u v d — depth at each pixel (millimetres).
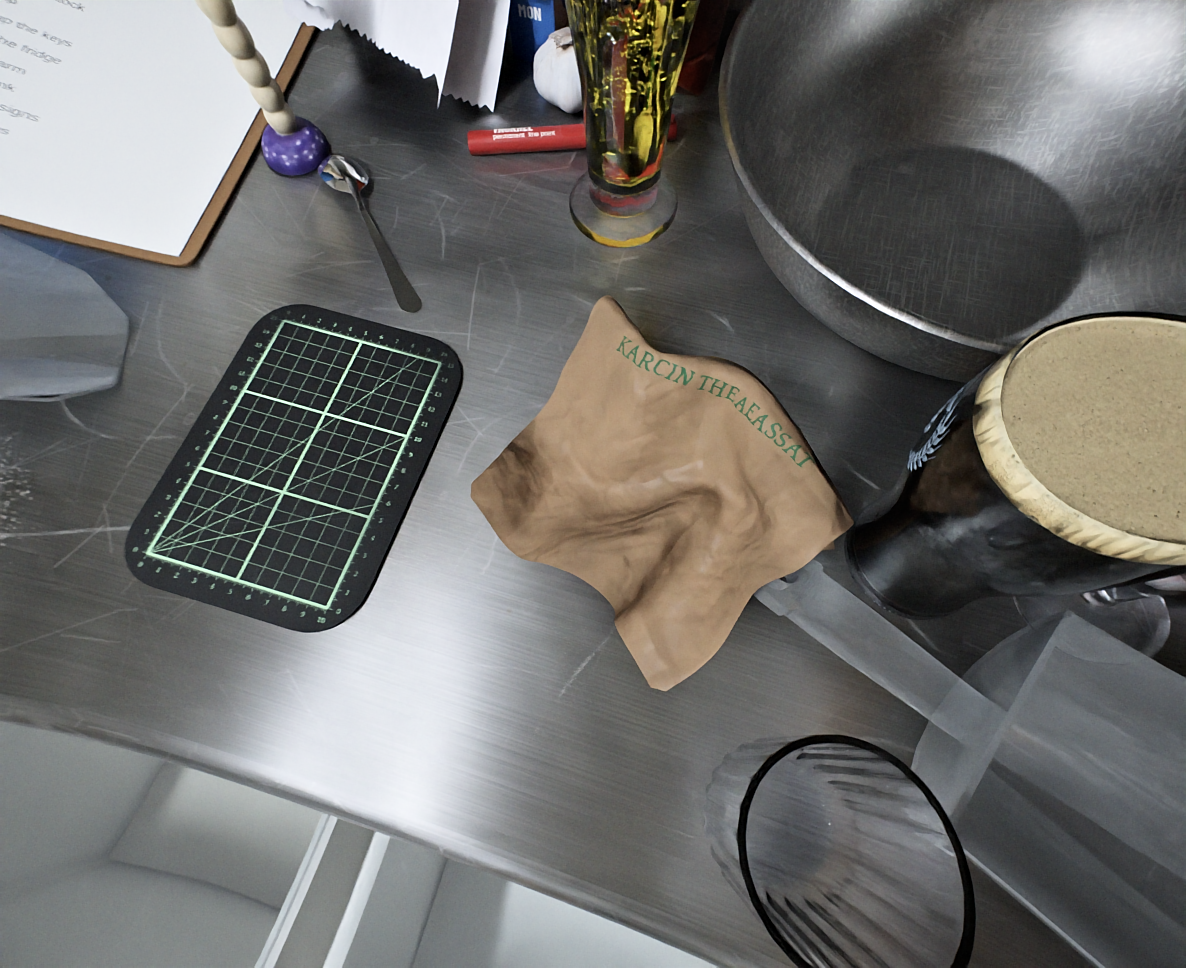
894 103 432
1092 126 415
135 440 378
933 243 411
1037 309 391
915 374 381
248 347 396
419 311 407
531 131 441
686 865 293
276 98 417
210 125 461
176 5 500
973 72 427
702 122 459
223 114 465
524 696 320
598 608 335
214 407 381
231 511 357
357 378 386
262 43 489
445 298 410
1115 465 200
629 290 409
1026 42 420
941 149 438
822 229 418
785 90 404
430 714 318
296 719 320
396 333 398
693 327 397
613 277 413
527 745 312
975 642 325
